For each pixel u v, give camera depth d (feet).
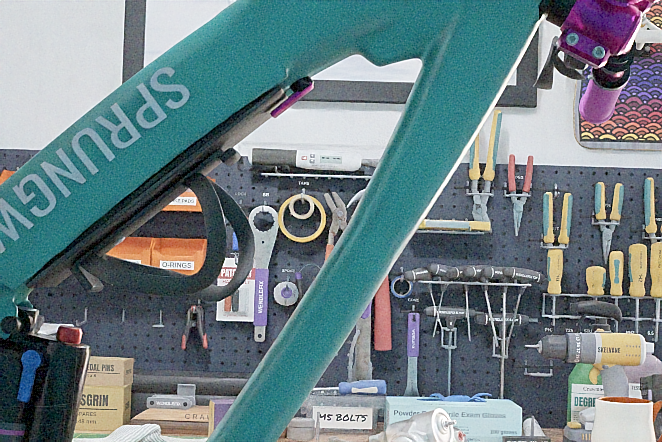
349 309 2.462
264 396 2.462
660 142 7.422
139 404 7.000
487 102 2.473
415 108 2.472
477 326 7.353
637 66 7.326
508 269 7.109
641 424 5.557
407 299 7.366
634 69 7.327
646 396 6.707
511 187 7.296
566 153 7.481
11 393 2.498
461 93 2.451
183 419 6.602
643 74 7.330
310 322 2.460
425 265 7.372
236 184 7.412
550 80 3.256
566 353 6.572
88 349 2.558
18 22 7.574
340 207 7.259
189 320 7.171
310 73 2.534
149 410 6.615
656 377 6.516
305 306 2.478
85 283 2.521
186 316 7.179
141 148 2.468
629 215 7.361
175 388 6.995
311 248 7.389
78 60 7.558
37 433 2.508
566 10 2.478
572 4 2.471
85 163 2.471
